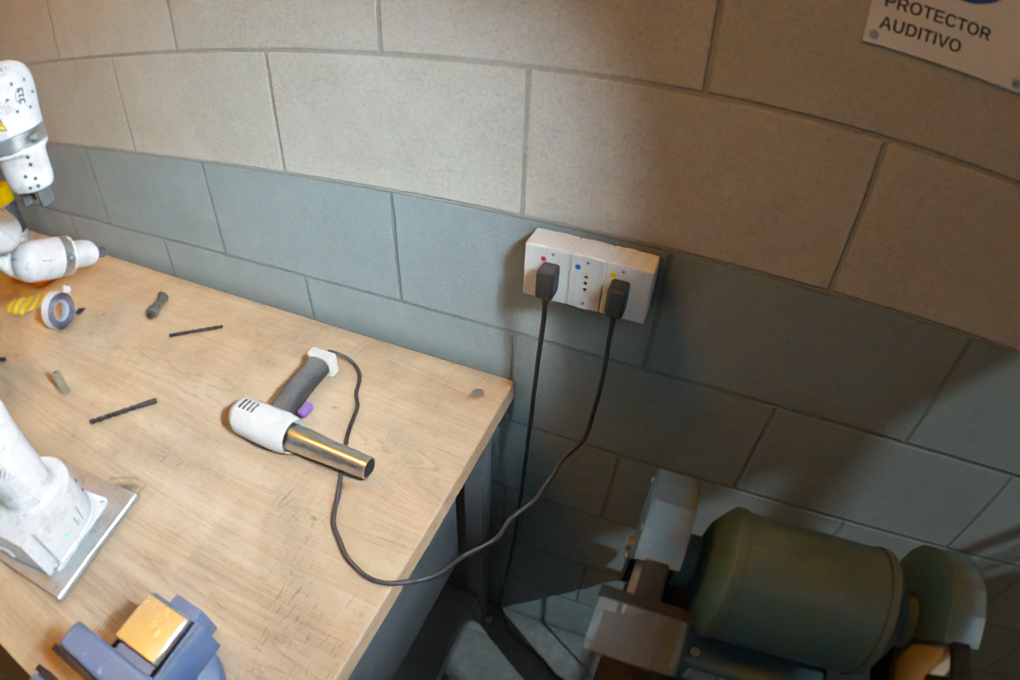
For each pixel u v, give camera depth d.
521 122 0.659
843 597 0.456
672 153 0.609
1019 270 0.495
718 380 0.771
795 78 0.502
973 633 0.396
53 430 0.817
